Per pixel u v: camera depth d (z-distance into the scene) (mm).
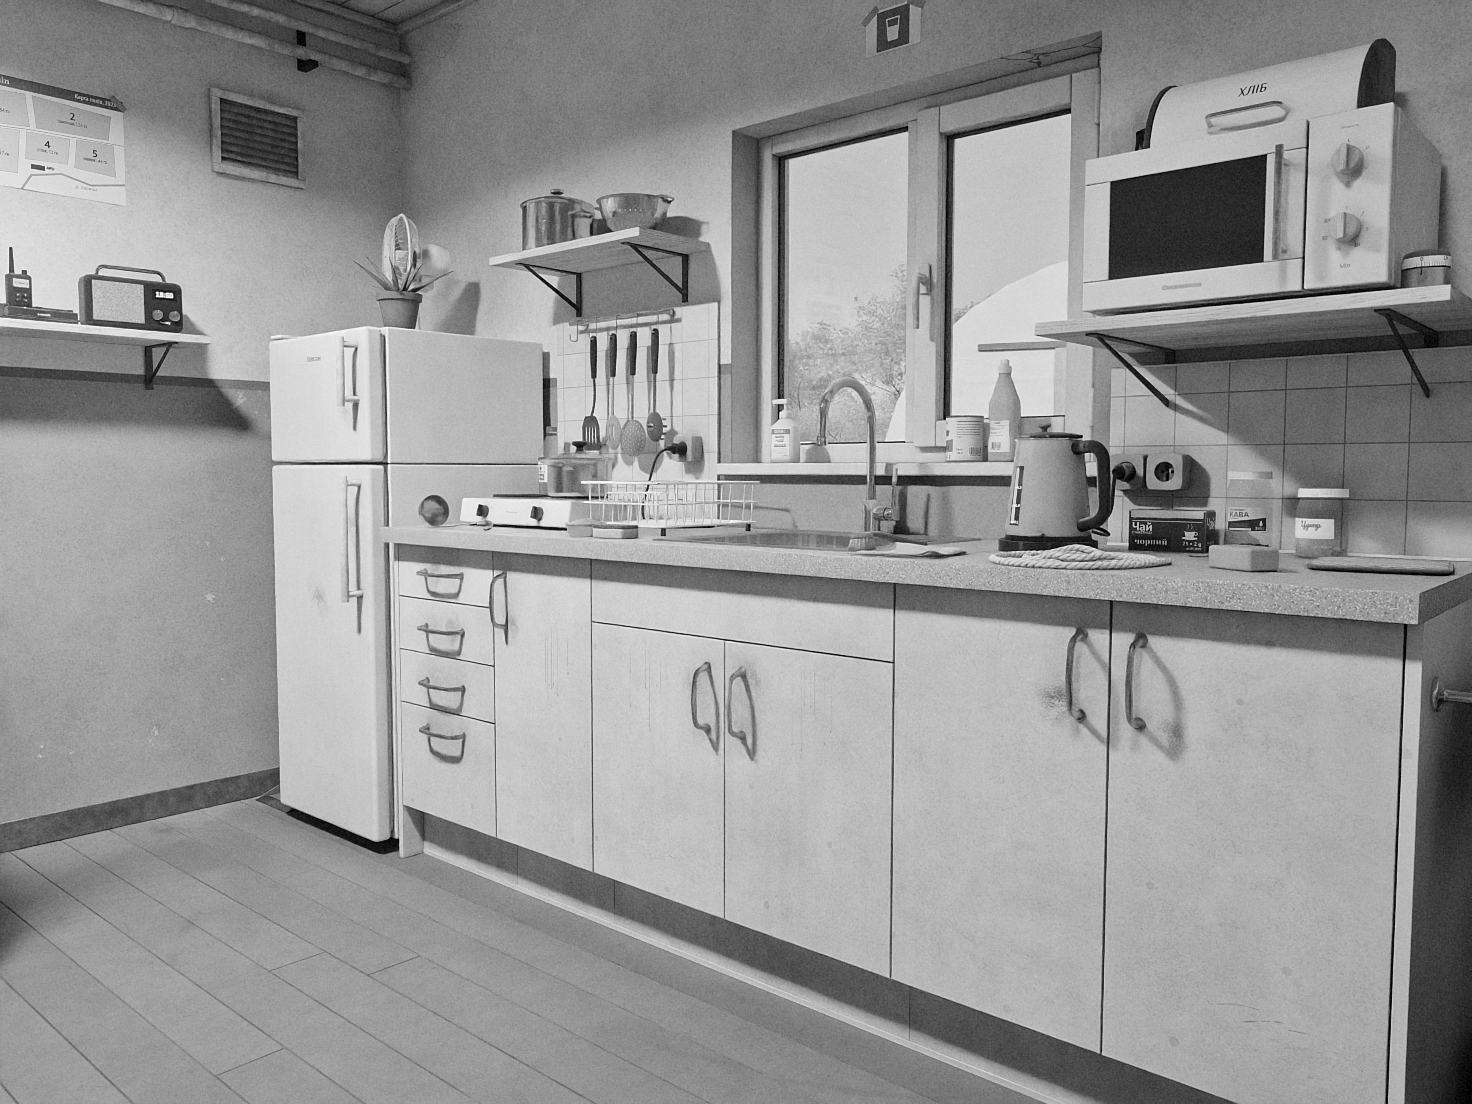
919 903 1957
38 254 3111
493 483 3307
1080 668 1739
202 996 2262
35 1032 2117
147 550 3361
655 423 3041
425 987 2302
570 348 3372
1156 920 1678
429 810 2968
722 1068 1992
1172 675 1645
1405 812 1453
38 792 3169
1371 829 1480
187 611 3456
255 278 3569
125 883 2880
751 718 2197
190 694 3473
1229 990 1612
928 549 2048
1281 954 1562
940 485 2558
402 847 3064
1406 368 1924
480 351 3253
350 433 3052
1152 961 1685
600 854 2516
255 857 3074
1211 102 1871
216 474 3505
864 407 2574
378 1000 2246
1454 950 1718
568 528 2567
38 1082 1944
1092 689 1728
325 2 3672
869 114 2760
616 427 3155
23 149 3071
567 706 2569
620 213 2907
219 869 2981
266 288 3597
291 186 3630
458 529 2871
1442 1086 1689
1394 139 1605
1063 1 2311
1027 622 1795
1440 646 1521
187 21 3307
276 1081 1948
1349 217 1618
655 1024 2153
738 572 2201
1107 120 2261
